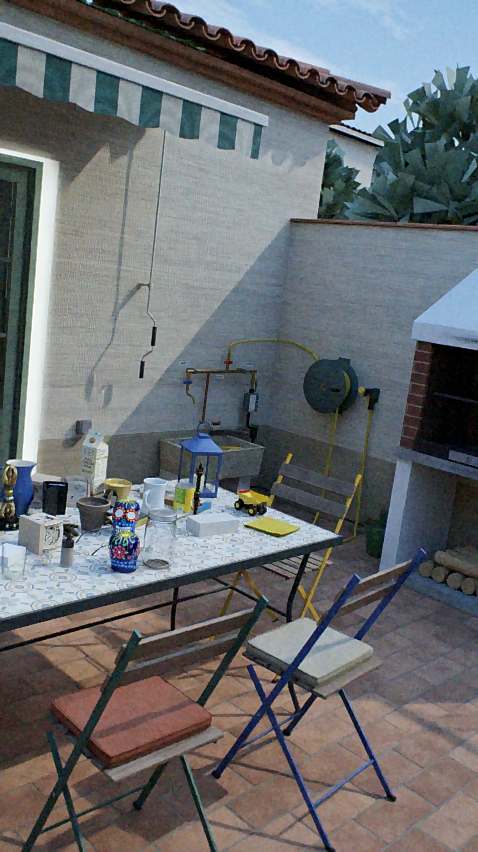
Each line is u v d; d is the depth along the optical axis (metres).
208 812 2.396
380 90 5.645
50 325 4.473
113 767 1.836
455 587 4.359
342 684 2.358
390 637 3.789
